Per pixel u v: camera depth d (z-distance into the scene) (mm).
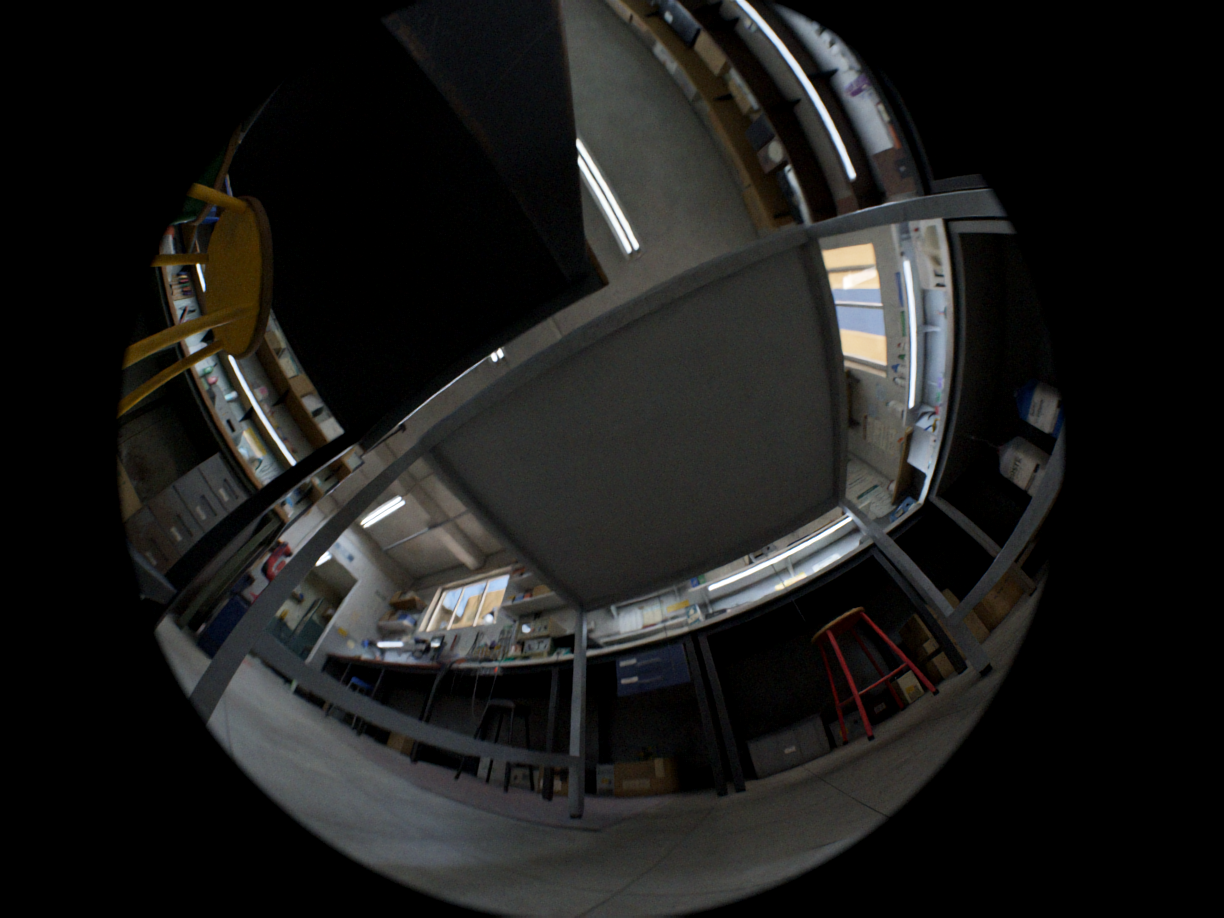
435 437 695
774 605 1003
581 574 1022
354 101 179
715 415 706
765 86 629
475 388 2611
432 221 354
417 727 302
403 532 3644
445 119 255
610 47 972
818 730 582
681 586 1997
